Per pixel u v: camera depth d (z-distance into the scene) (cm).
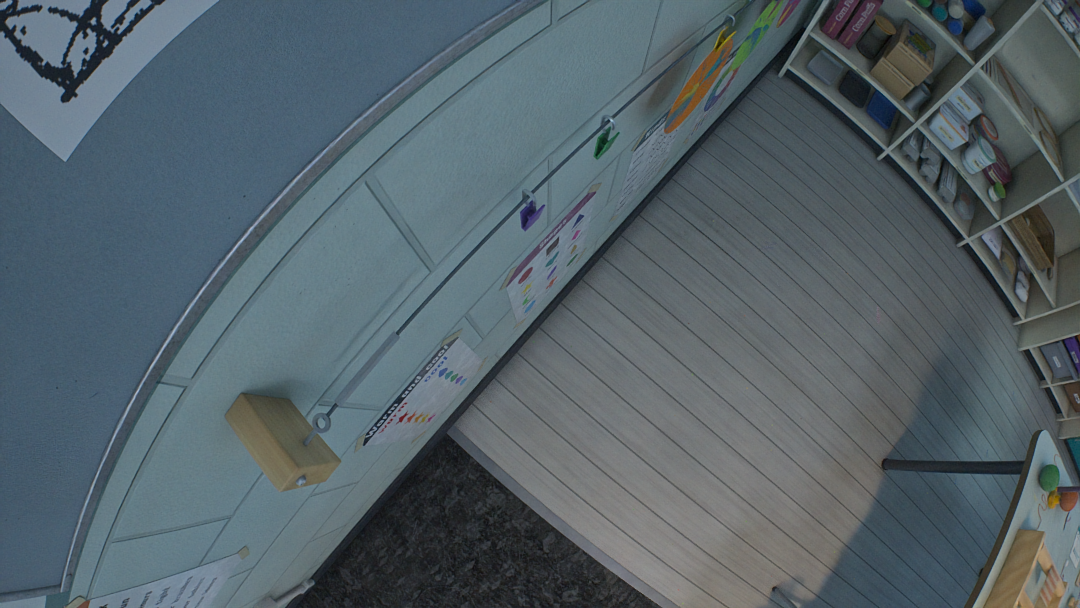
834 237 139.7
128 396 15.9
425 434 99.8
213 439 27.8
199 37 9.9
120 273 12.5
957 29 82.8
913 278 138.0
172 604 31.8
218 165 14.9
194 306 18.0
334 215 26.5
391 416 67.3
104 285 11.8
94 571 16.6
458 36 22.3
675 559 111.2
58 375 10.4
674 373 125.0
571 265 107.2
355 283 34.4
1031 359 130.7
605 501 115.1
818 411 123.6
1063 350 104.9
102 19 5.6
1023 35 71.8
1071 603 39.7
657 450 119.2
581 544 111.4
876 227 142.4
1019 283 127.8
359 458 67.2
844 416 123.5
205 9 9.3
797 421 122.6
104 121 8.2
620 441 119.5
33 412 9.0
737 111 151.4
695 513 114.9
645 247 134.4
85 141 7.8
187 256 16.1
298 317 30.1
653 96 65.2
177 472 24.9
